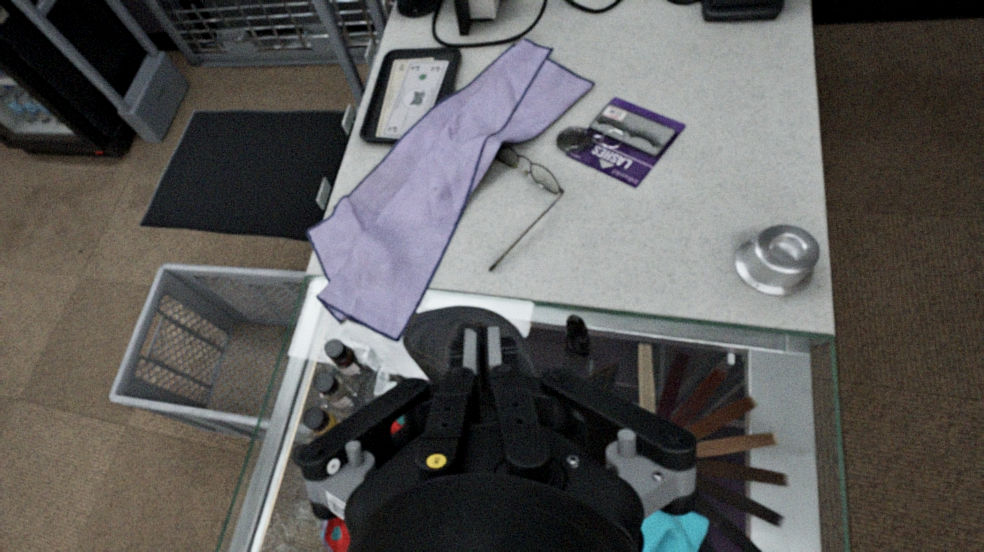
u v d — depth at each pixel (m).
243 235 2.019
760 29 0.740
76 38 2.079
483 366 0.249
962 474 1.203
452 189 0.735
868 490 1.233
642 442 0.162
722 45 0.744
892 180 1.510
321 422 0.577
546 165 0.734
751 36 0.739
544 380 0.198
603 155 0.717
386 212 0.751
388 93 0.859
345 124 1.077
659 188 0.678
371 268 0.710
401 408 0.199
